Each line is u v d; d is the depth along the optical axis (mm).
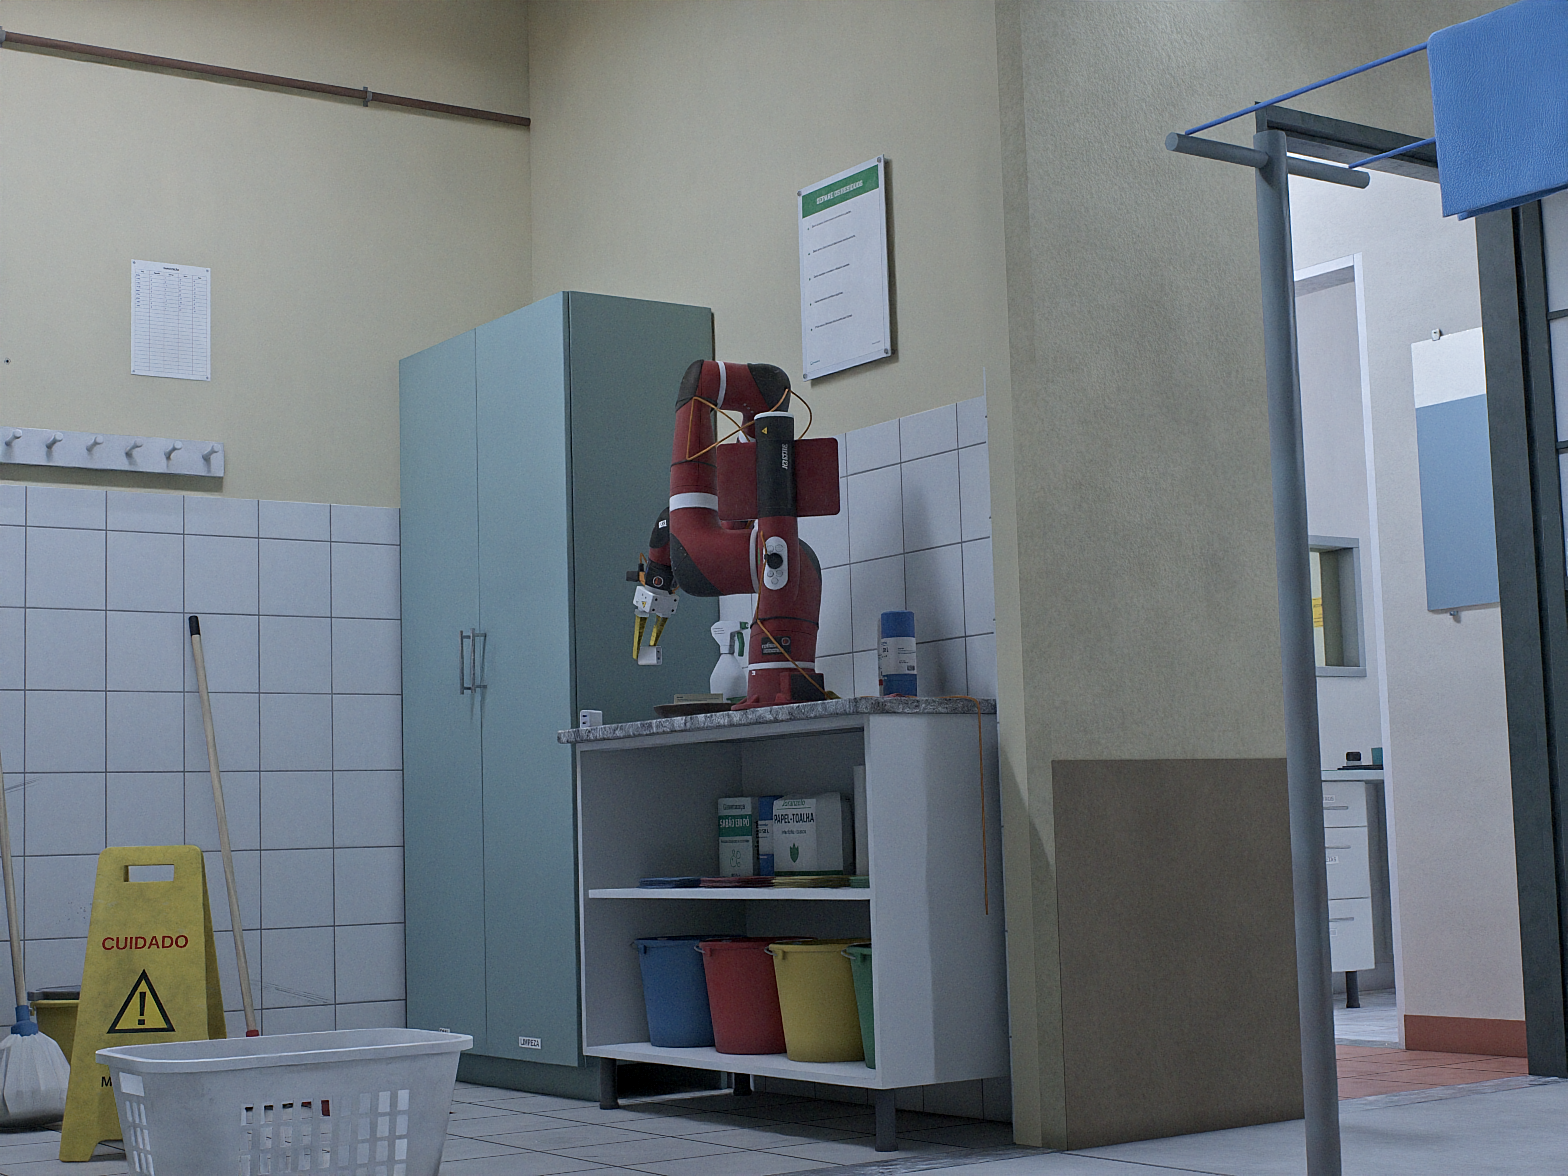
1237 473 4757
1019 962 4447
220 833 5655
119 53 5913
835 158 5391
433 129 6453
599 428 5566
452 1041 3893
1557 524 5258
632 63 6170
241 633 5970
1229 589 4708
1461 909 5877
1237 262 4824
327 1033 4156
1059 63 4597
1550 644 5299
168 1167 3687
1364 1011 7252
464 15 6548
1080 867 4399
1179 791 4565
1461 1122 4524
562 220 6451
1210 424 4728
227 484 6000
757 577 4828
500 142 6570
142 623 5824
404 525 6211
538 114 6591
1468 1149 4150
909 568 5090
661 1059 4983
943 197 5054
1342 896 7348
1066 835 4388
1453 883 5901
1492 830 5808
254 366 6077
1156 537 4608
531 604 5614
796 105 5531
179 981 4677
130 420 5871
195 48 6077
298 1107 3753
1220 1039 4557
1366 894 7412
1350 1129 4480
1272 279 3373
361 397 6242
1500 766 5796
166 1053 3984
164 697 5836
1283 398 3351
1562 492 5268
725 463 4853
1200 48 4831
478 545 5857
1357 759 8085
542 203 6551
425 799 6046
